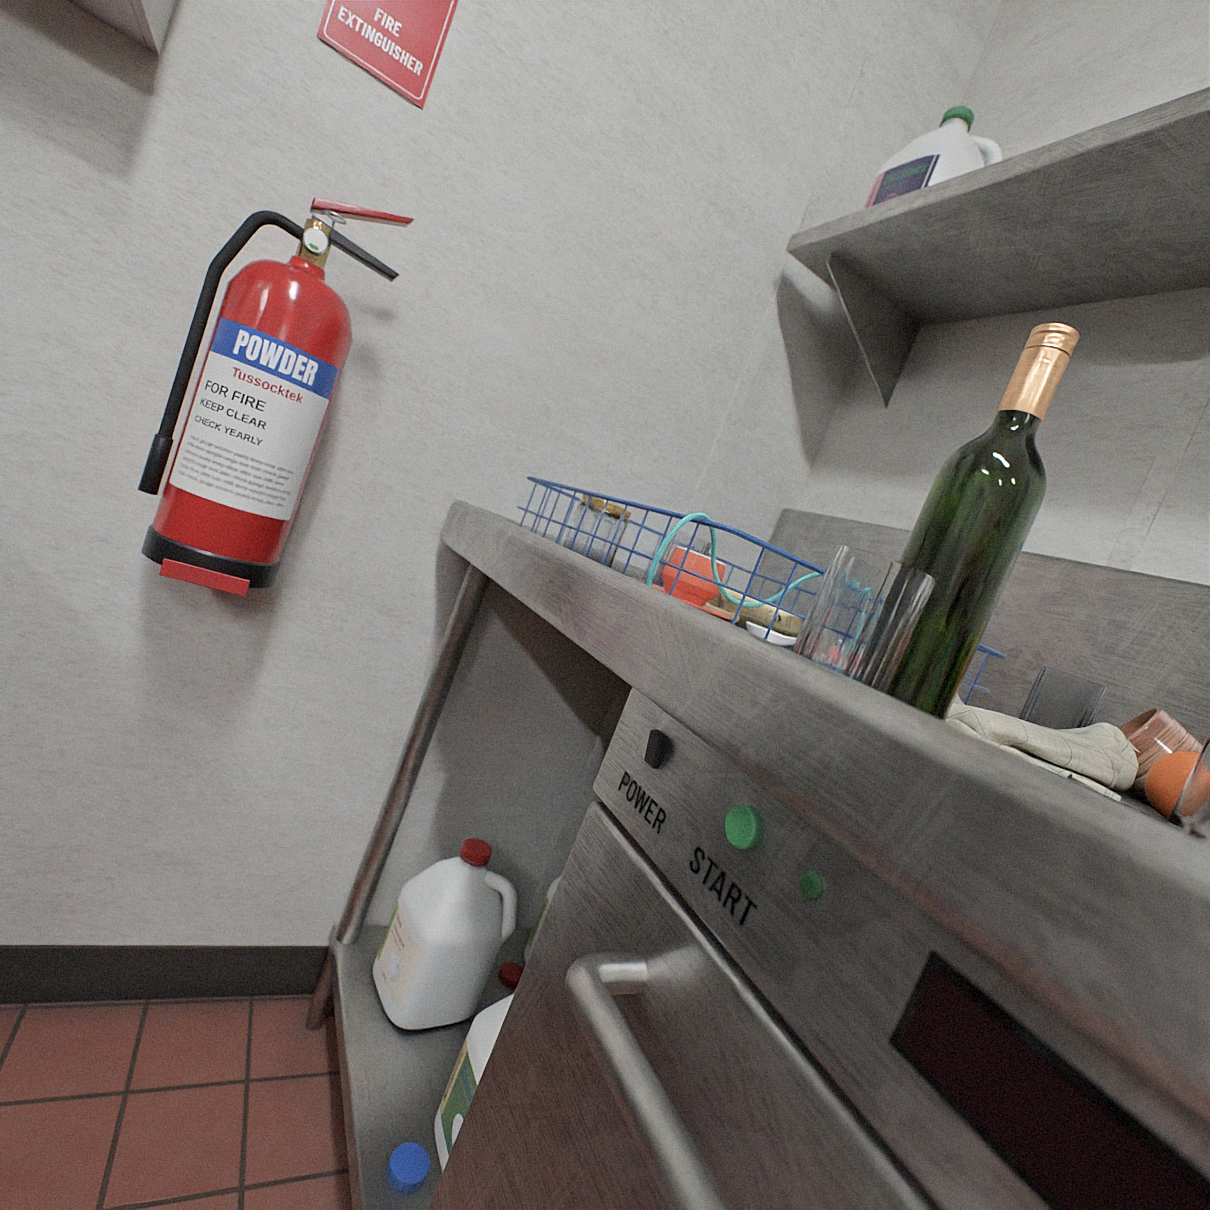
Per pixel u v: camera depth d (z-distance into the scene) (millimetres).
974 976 242
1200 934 180
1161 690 708
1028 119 1111
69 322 769
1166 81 930
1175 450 797
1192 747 619
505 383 1011
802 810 307
